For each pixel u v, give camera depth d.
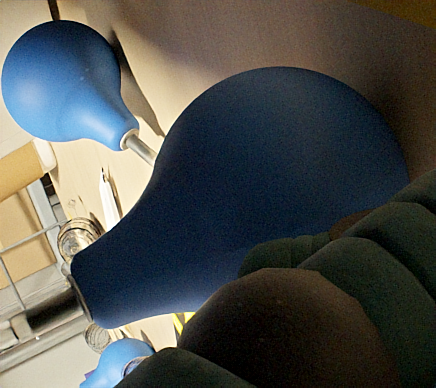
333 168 0.155
